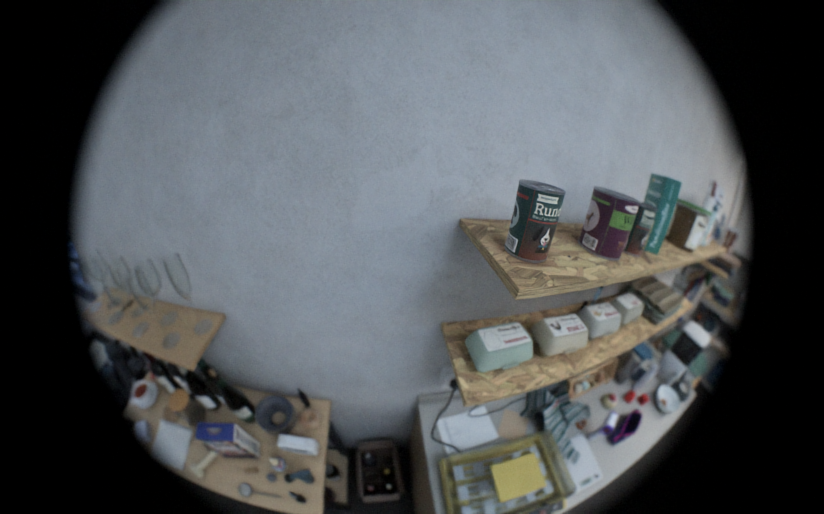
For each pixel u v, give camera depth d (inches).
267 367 24.32
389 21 11.64
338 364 24.68
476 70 13.69
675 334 32.49
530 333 21.36
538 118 15.52
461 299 22.10
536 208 10.97
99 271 14.86
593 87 14.44
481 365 16.34
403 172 16.37
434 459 21.51
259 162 14.57
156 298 18.13
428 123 15.09
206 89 11.31
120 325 12.19
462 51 13.02
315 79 12.82
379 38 12.14
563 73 13.92
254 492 12.36
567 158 17.16
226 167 14.22
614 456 15.87
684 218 15.09
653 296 21.21
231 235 16.54
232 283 18.48
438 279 20.69
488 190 17.67
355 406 30.08
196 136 12.64
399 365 25.76
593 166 17.73
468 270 20.68
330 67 12.61
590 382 29.84
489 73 13.83
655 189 13.82
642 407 21.50
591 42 12.52
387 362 25.25
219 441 13.24
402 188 16.86
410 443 38.54
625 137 16.68
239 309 19.87
